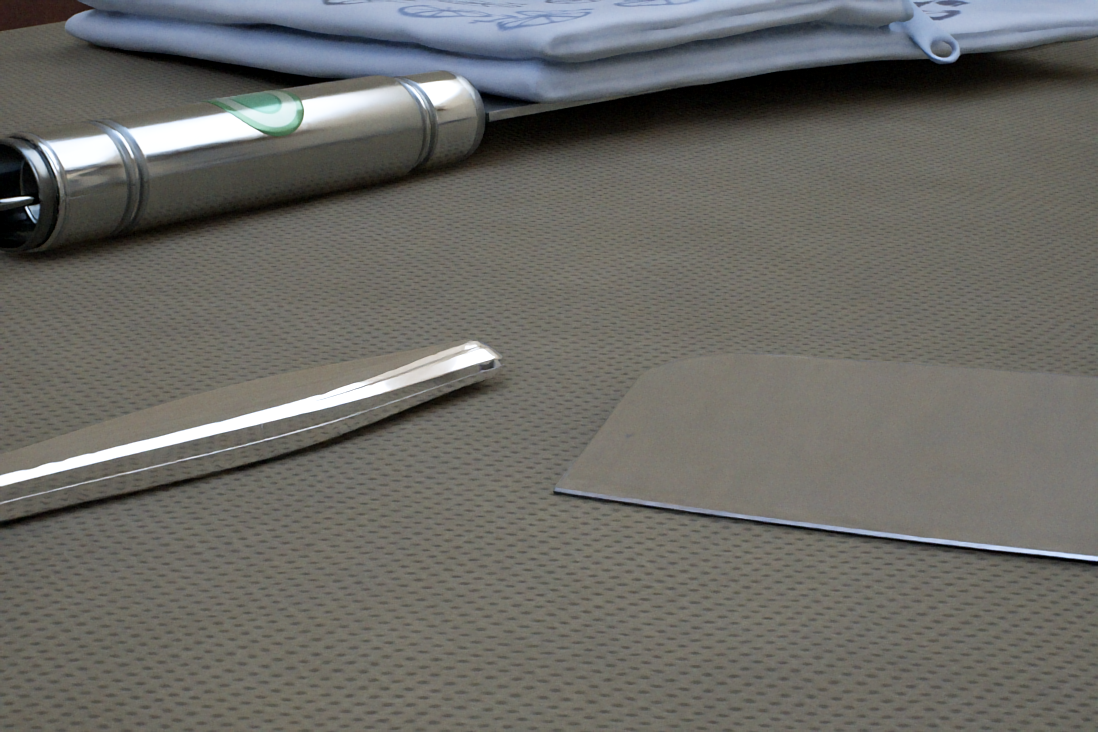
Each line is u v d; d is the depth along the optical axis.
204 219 0.512
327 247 0.492
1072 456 0.365
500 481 0.365
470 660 0.304
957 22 0.637
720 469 0.364
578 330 0.440
